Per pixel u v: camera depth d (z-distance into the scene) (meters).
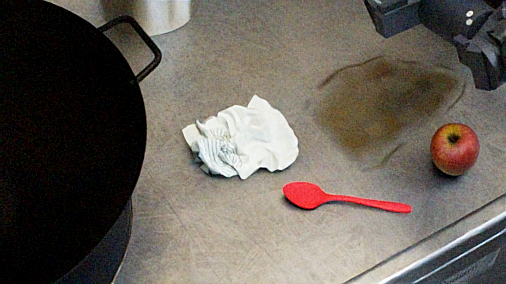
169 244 1.134
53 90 1.158
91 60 1.132
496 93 1.281
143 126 1.041
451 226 1.114
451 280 1.169
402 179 1.195
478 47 1.000
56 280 0.926
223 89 1.276
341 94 1.273
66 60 1.151
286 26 1.346
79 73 1.142
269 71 1.296
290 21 1.352
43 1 1.147
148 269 1.113
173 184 1.184
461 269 1.162
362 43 1.330
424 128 1.243
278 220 1.156
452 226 1.113
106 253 1.074
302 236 1.144
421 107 1.263
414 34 1.342
